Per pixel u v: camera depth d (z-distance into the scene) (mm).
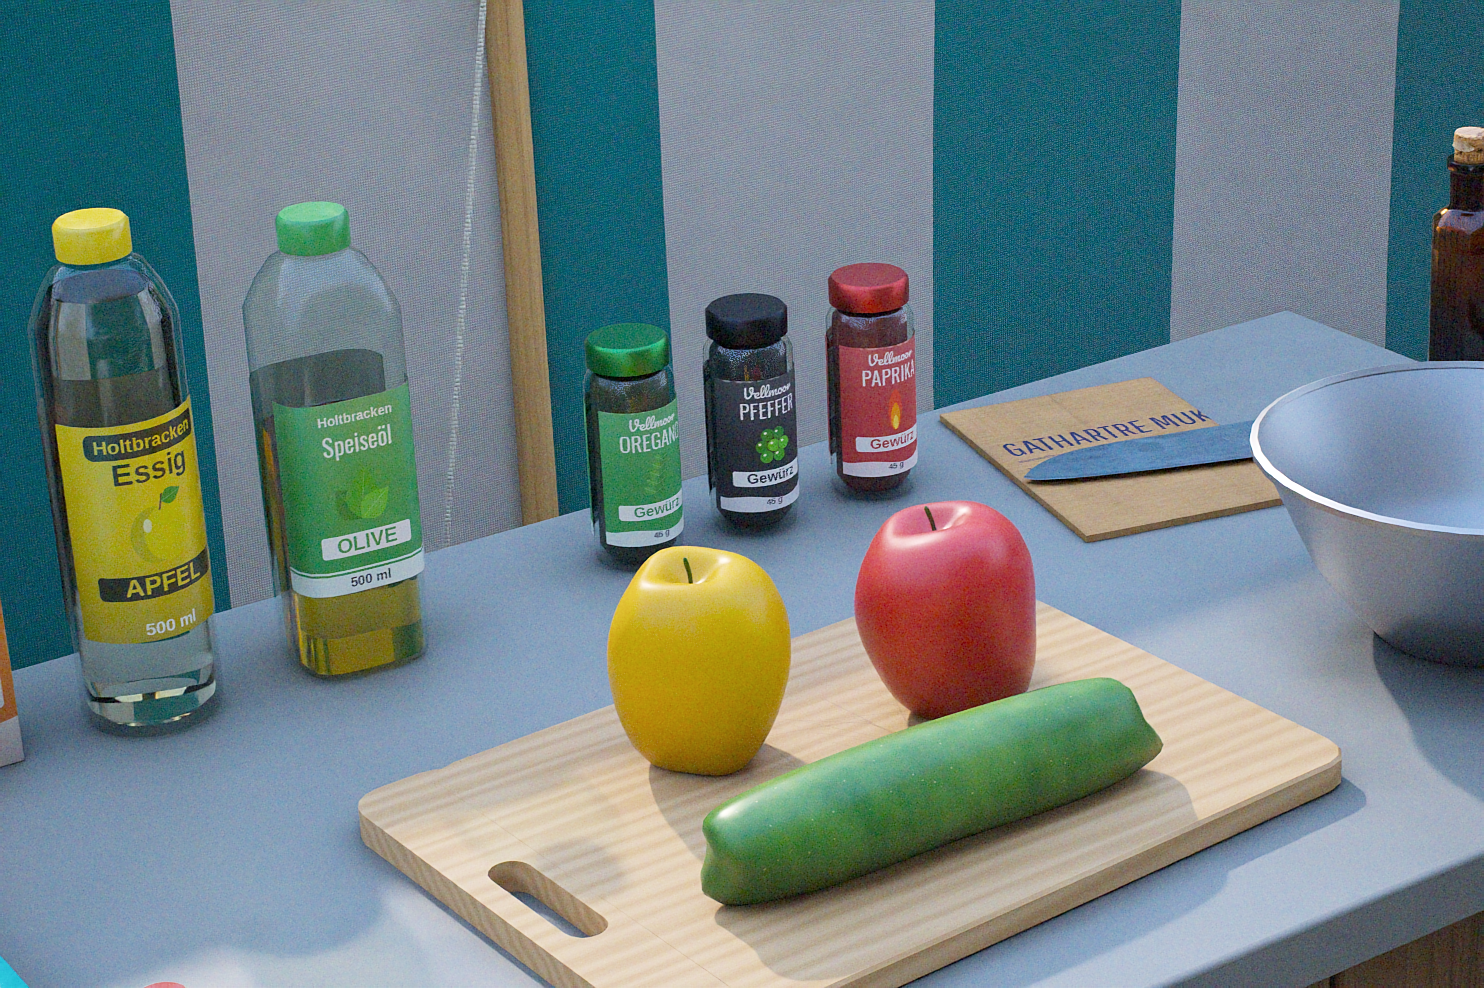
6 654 1301
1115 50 1982
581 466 1852
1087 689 1215
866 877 1173
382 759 1309
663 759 1246
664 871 1183
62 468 1288
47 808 1281
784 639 1233
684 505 1549
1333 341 1726
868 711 1300
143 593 1306
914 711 1286
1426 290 2215
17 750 1318
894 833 1154
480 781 1257
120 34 1596
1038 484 1544
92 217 1273
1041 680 1320
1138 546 1479
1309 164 2113
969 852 1187
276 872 1223
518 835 1214
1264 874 1189
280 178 1677
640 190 1814
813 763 1169
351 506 1348
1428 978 1252
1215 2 2014
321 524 1346
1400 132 2151
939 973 1133
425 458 1788
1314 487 1407
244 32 1636
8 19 1560
